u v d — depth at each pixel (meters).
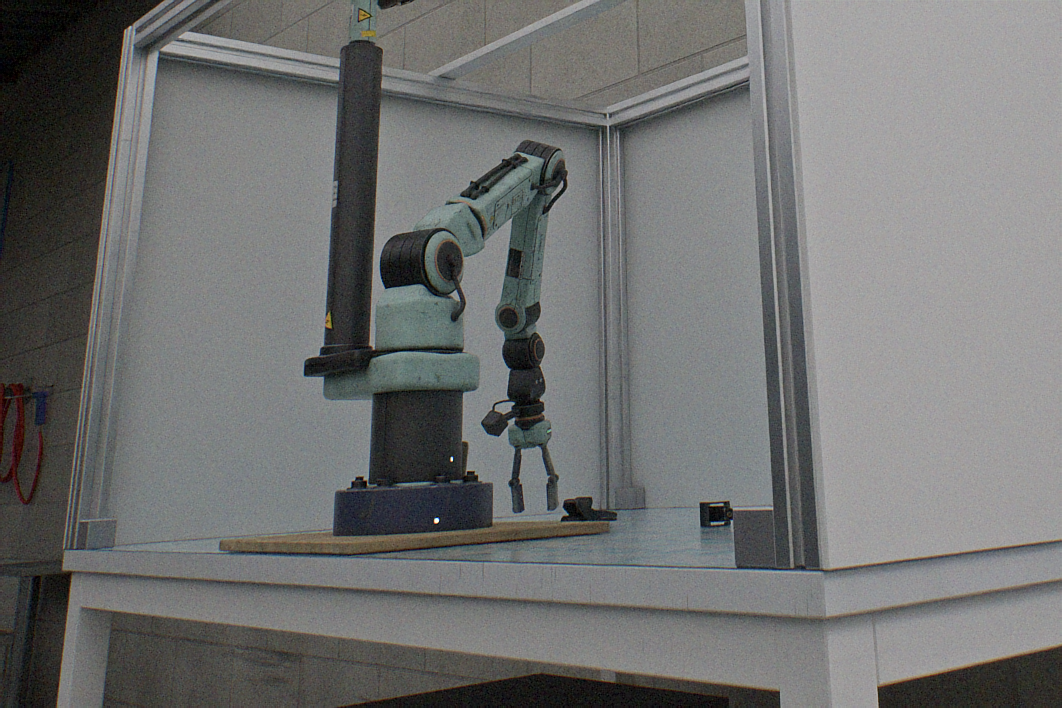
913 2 0.991
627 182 2.512
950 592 0.843
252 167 2.061
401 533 1.332
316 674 3.225
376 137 1.605
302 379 2.018
